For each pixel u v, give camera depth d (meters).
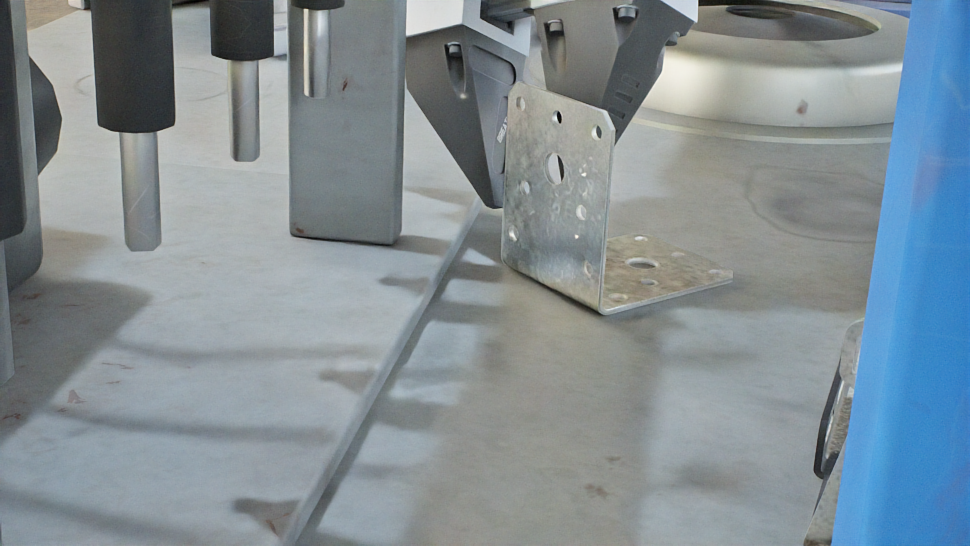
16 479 0.363
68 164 0.605
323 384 0.421
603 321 0.494
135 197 0.335
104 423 0.393
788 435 0.421
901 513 0.141
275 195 0.579
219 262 0.508
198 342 0.444
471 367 0.455
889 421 0.138
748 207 0.616
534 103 0.502
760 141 0.714
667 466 0.401
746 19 0.799
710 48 0.744
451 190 0.595
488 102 0.527
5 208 0.257
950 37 0.125
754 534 0.369
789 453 0.411
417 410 0.426
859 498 0.148
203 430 0.391
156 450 0.380
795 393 0.448
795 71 0.726
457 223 0.557
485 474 0.392
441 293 0.511
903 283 0.134
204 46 0.854
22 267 0.470
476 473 0.392
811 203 0.625
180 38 0.871
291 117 0.518
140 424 0.393
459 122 0.528
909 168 0.136
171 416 0.398
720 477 0.396
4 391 0.408
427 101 0.535
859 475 0.150
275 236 0.535
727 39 0.757
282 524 0.349
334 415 0.403
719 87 0.734
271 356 0.437
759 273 0.543
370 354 0.442
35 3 5.156
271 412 0.403
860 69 0.733
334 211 0.528
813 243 0.577
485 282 0.523
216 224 0.544
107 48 0.318
